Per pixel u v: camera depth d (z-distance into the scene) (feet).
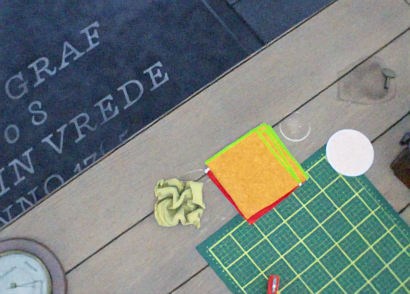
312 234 4.626
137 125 7.510
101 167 4.762
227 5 7.966
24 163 7.368
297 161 4.789
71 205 4.679
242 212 4.617
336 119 4.885
